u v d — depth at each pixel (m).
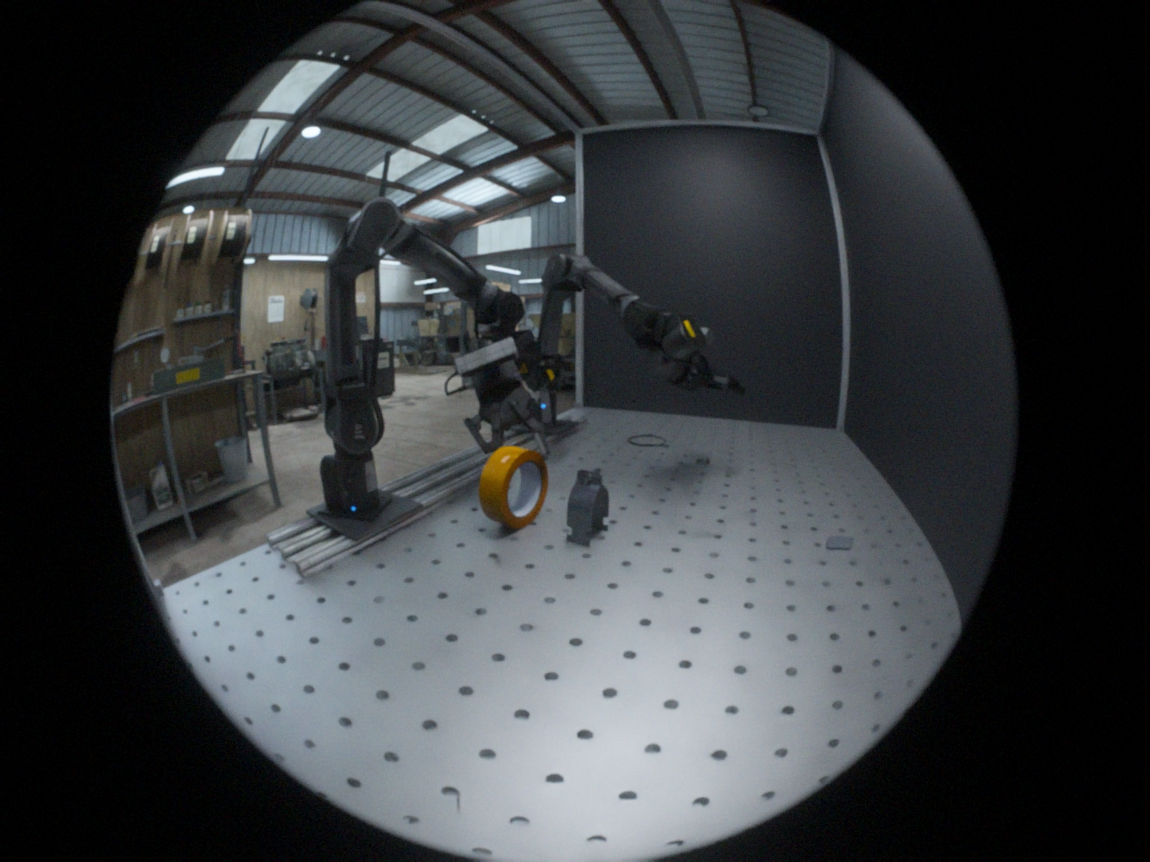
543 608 0.381
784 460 0.819
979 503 0.217
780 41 2.043
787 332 1.105
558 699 0.255
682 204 1.161
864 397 0.845
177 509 1.319
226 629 0.226
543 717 0.234
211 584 0.285
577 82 4.921
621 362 1.355
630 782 0.163
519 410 0.600
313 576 0.381
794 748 0.151
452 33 0.531
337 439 0.466
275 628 0.269
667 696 0.250
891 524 0.455
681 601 0.382
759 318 1.137
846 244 0.917
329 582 0.378
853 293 0.917
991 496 0.181
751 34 2.199
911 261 0.460
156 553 0.996
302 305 5.197
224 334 2.045
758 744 0.172
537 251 10.793
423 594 0.389
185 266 1.501
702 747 0.186
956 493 0.300
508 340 0.586
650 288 1.267
